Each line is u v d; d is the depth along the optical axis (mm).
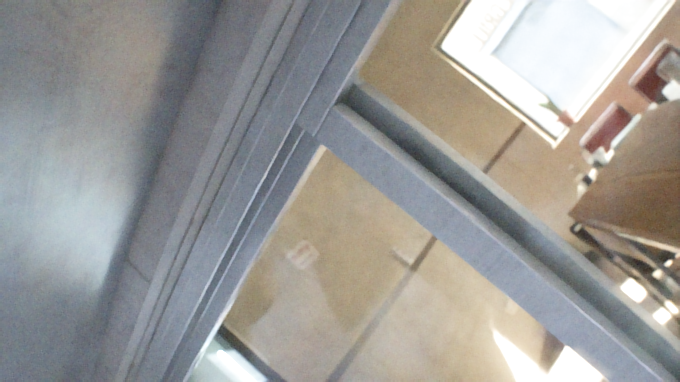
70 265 338
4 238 255
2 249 259
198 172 356
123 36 235
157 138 329
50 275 322
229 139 363
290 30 324
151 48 260
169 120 326
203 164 354
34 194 255
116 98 264
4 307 296
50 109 225
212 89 320
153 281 425
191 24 275
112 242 371
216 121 327
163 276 438
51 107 225
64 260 326
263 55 317
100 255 368
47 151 243
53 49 202
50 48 200
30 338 352
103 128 271
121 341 483
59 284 341
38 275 309
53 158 250
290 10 304
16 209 249
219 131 340
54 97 222
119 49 239
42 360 394
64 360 435
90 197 306
